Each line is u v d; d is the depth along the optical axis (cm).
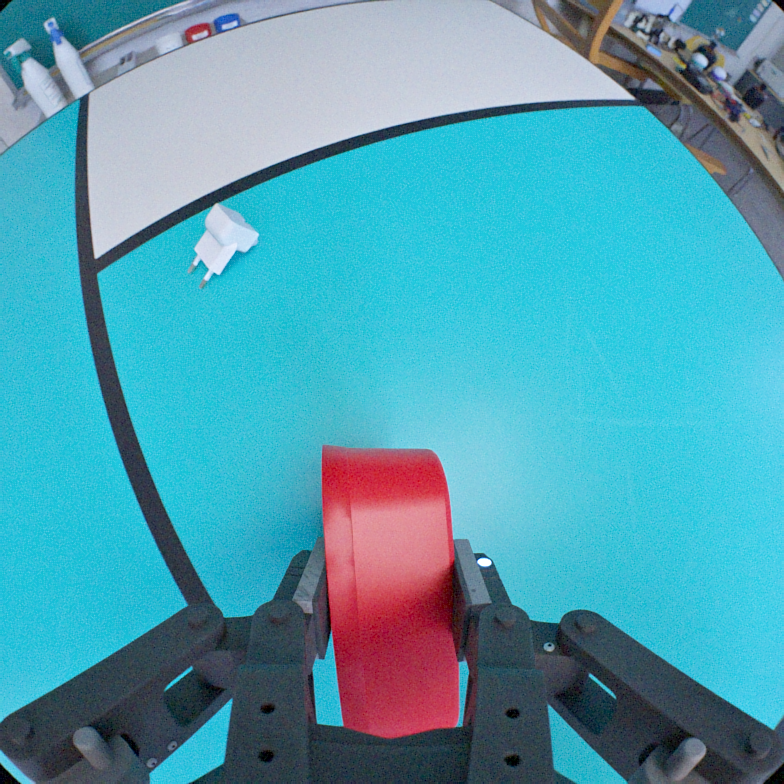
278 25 35.2
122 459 19.6
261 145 27.2
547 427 22.7
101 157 26.2
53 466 18.8
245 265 23.8
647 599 20.0
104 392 20.6
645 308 26.2
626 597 20.0
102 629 16.3
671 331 26.0
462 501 21.1
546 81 35.2
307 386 22.0
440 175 27.5
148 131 27.4
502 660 5.6
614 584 20.2
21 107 42.9
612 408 23.5
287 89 29.9
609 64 96.9
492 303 24.6
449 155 28.4
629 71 97.3
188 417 20.8
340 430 21.5
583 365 24.1
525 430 22.5
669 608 19.8
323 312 23.3
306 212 25.4
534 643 6.5
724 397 25.0
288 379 22.0
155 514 19.0
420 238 25.5
